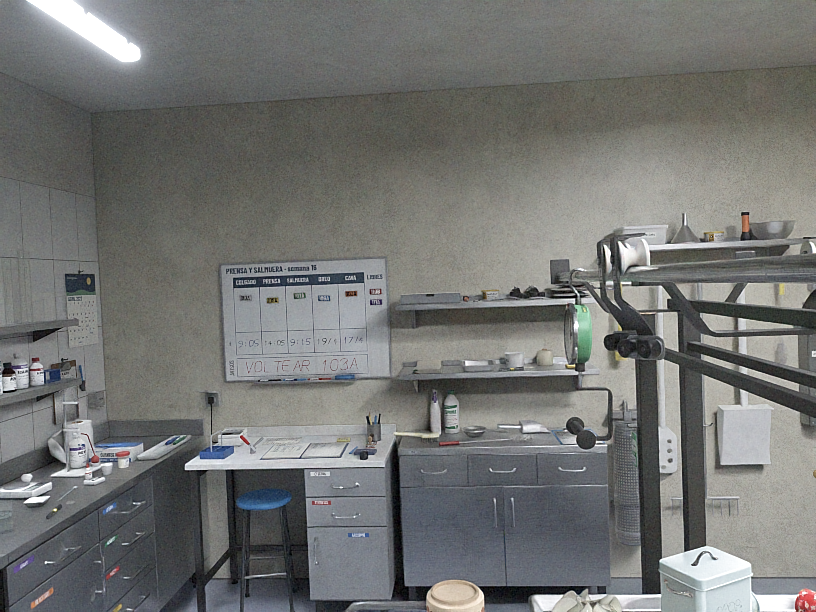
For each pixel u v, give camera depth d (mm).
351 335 3936
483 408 3900
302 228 3958
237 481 4043
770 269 634
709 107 3735
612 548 3862
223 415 4037
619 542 3857
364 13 2729
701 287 3679
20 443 3297
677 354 1608
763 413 3631
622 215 3795
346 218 3933
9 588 2292
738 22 2997
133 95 3730
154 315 4054
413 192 3894
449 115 3861
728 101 3725
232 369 4005
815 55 3513
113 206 4054
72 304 3765
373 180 3912
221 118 3978
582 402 3849
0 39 2847
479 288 3879
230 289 3990
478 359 3893
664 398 3727
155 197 4029
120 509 3041
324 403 3981
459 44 3133
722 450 3696
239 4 2594
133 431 4067
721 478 3796
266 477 4027
